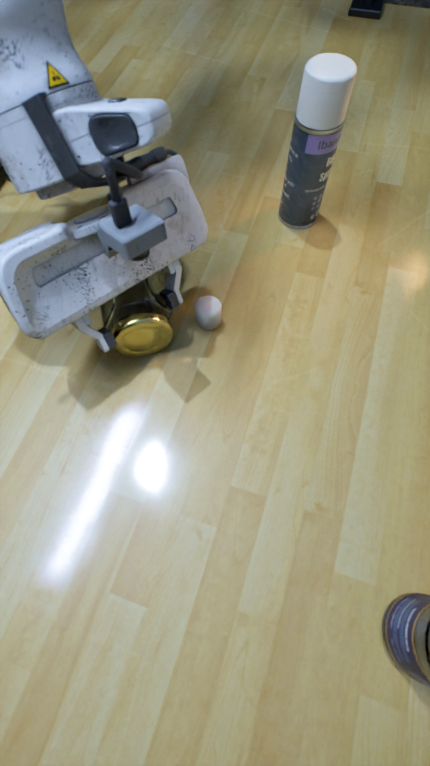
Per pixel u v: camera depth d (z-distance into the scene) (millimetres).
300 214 482
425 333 430
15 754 284
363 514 350
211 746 283
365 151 567
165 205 344
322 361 419
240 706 293
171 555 340
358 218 509
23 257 283
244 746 283
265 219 513
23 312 302
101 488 367
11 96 238
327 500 357
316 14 745
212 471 371
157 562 338
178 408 400
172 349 431
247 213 519
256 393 405
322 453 376
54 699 298
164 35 728
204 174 555
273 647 309
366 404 396
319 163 420
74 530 352
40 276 305
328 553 337
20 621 321
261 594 325
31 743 287
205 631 315
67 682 302
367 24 723
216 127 602
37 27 230
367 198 525
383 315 442
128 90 653
